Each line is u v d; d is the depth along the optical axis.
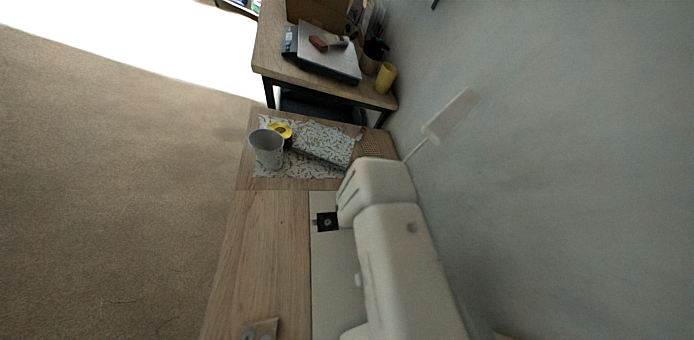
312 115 0.979
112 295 0.729
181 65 1.382
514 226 0.343
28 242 0.737
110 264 0.764
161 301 0.758
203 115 1.242
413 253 0.207
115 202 0.859
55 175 0.845
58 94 1.005
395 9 0.758
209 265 0.860
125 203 0.868
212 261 0.871
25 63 1.029
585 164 0.267
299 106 0.973
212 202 0.995
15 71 0.998
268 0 0.707
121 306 0.723
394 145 0.751
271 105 0.630
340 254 0.423
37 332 0.658
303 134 0.536
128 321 0.712
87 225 0.797
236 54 1.689
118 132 1.006
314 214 0.448
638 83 0.238
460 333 0.182
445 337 0.174
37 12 1.187
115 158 0.943
